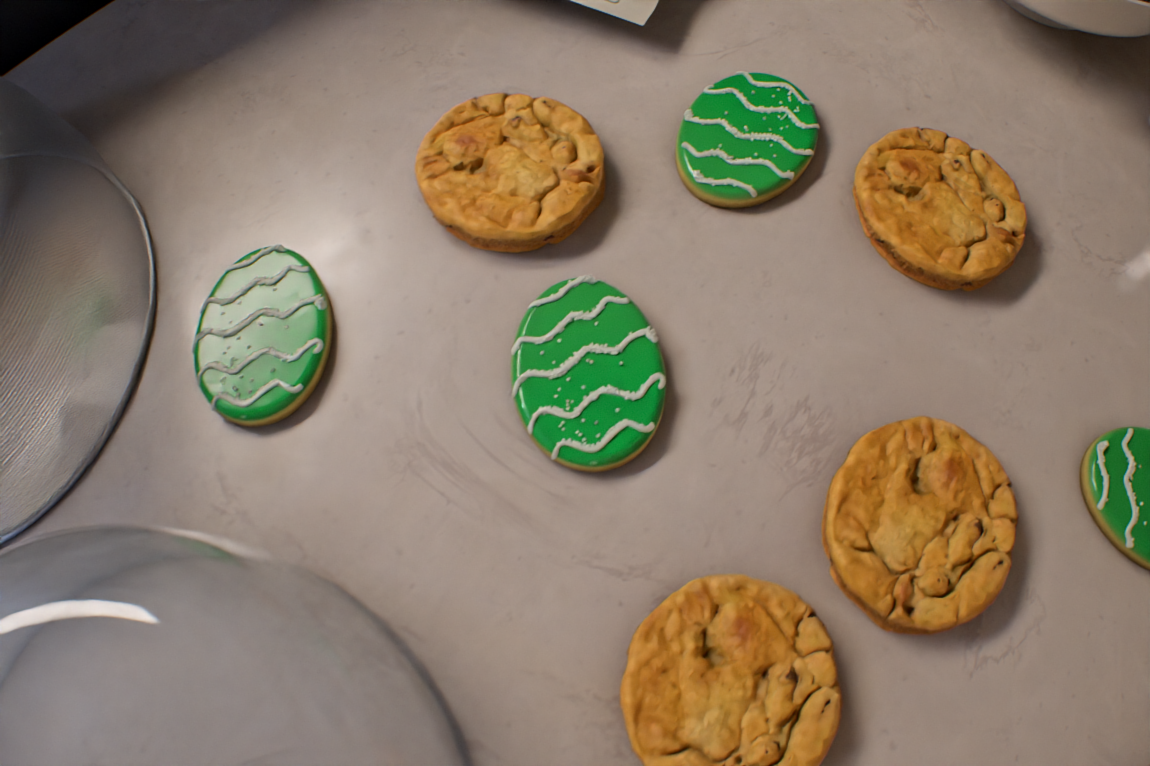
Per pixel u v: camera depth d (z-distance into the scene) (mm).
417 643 401
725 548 415
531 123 480
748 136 481
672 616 386
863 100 510
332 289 467
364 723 388
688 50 523
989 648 394
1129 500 405
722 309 459
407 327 458
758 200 476
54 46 547
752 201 475
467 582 411
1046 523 415
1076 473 424
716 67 518
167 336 459
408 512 423
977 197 461
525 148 475
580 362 435
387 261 472
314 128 507
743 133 484
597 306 445
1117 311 458
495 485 428
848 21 534
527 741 385
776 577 410
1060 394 440
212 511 424
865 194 463
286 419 441
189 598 409
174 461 434
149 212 489
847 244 473
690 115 486
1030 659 391
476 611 406
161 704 390
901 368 446
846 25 533
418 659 399
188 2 554
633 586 410
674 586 409
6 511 424
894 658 395
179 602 408
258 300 450
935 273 448
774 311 458
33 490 429
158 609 407
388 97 513
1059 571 406
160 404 445
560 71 518
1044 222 479
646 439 424
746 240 474
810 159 485
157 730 385
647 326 442
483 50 525
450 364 450
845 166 492
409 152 498
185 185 495
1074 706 382
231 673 396
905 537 394
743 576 392
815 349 451
